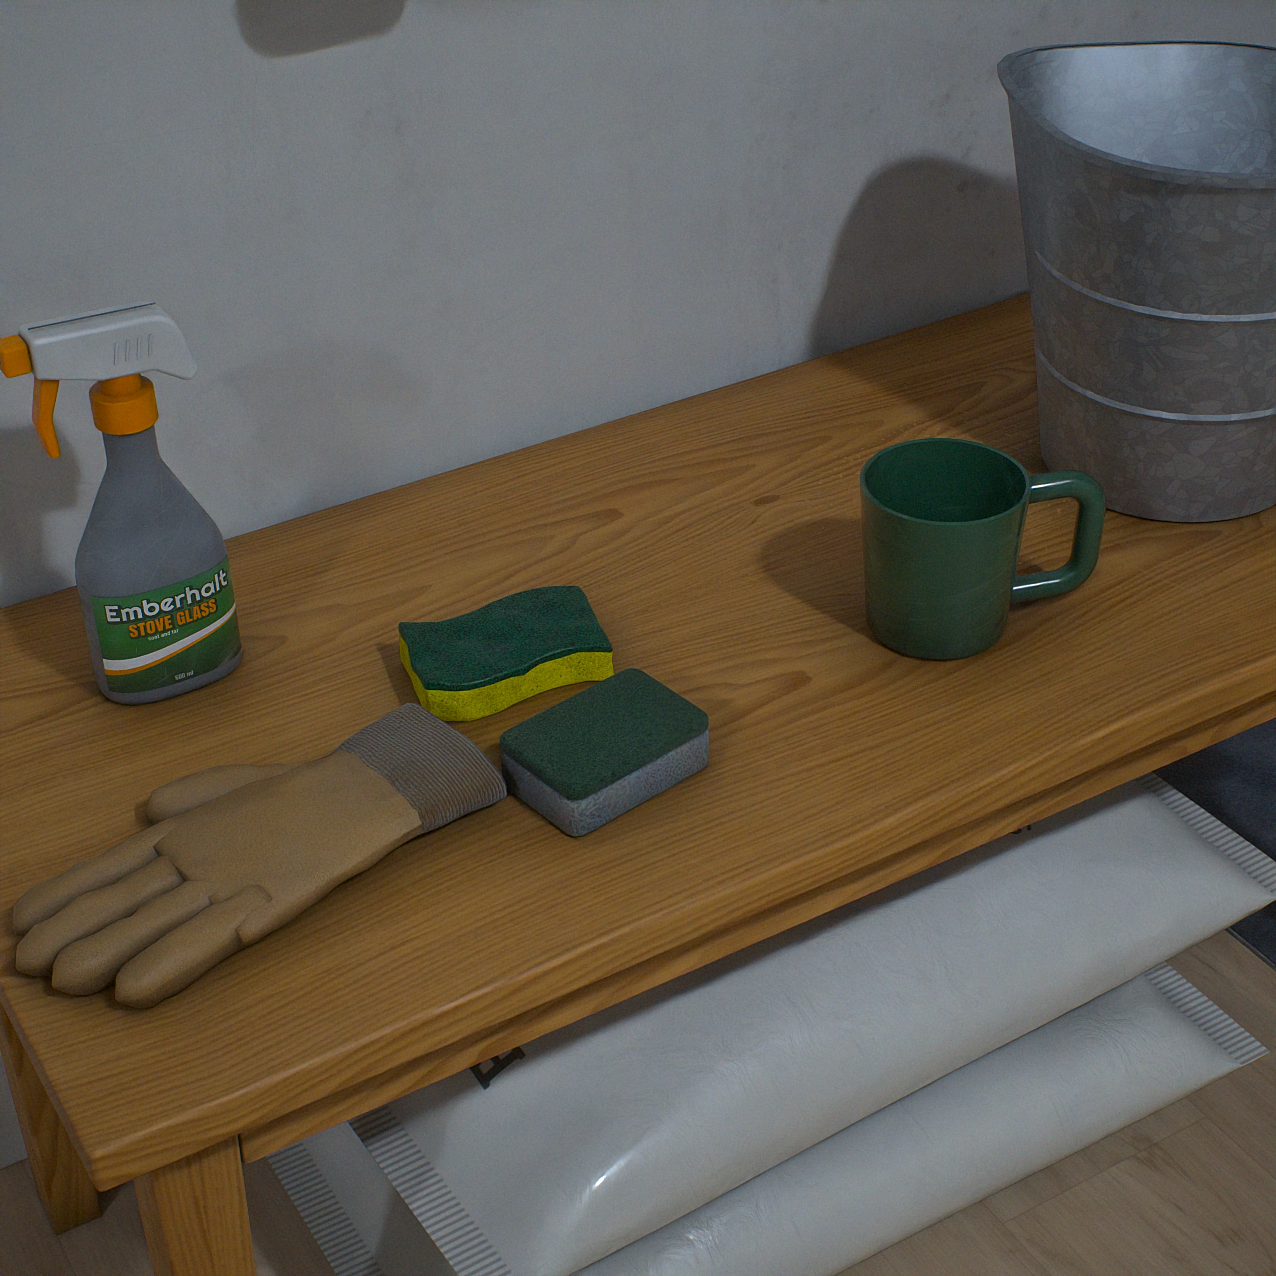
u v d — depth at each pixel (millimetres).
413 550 1334
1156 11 1565
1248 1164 1491
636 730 1127
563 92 1342
